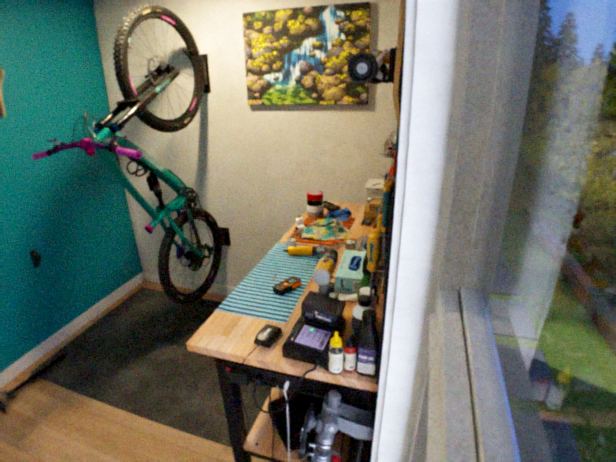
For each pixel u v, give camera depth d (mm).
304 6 2109
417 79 565
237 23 2263
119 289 3103
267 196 2677
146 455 1726
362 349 941
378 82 931
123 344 2532
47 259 2413
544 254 3790
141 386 2161
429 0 517
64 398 2051
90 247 2778
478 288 633
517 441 1750
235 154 2625
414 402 816
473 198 589
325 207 2279
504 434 363
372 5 2000
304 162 2491
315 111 2335
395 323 749
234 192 2749
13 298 2181
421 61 553
